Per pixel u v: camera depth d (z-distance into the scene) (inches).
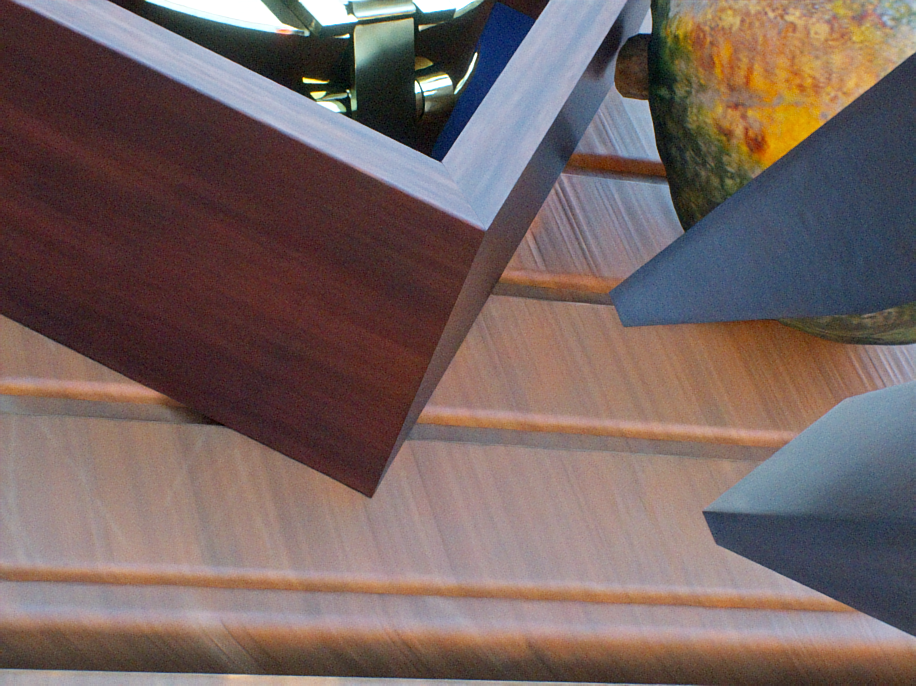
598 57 11.34
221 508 10.17
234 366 10.37
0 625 9.48
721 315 3.56
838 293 3.31
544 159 11.03
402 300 9.93
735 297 3.51
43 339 10.59
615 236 12.66
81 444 10.18
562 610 10.51
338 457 10.46
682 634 10.68
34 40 9.81
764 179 3.33
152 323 10.38
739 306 3.51
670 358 12.02
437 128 11.21
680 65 11.27
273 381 10.35
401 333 10.02
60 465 10.05
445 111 11.11
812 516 3.62
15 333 10.56
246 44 10.42
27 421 10.18
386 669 10.25
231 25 10.35
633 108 13.68
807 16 10.77
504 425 11.29
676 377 11.91
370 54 10.67
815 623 11.00
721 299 3.54
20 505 9.80
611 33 11.43
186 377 10.48
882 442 3.80
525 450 11.11
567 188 12.85
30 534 9.70
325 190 9.76
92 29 9.77
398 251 9.81
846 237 3.24
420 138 11.18
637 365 11.88
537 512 10.82
